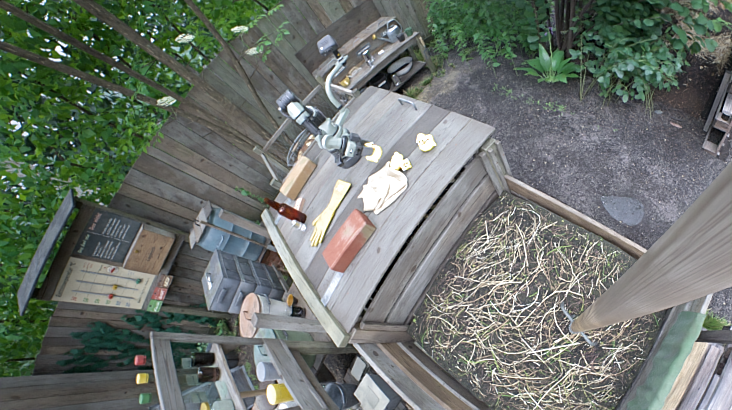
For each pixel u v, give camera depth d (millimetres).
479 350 940
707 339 1053
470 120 974
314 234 828
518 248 1038
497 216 1148
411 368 912
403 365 888
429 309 1050
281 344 789
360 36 1761
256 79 1201
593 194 1915
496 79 2412
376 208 837
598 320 279
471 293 1001
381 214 850
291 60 1408
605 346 940
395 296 918
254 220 1802
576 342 937
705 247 71
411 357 1029
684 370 1254
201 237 908
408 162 883
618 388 902
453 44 2770
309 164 920
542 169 1999
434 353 984
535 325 944
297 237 845
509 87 2352
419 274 1010
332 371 1531
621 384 919
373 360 759
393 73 2152
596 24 1813
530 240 1046
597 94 2268
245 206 1641
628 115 2169
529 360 899
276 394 611
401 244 812
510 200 1235
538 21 1903
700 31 1315
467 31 2288
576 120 2150
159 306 844
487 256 1055
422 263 1008
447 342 991
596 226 1100
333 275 781
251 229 757
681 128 2118
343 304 746
